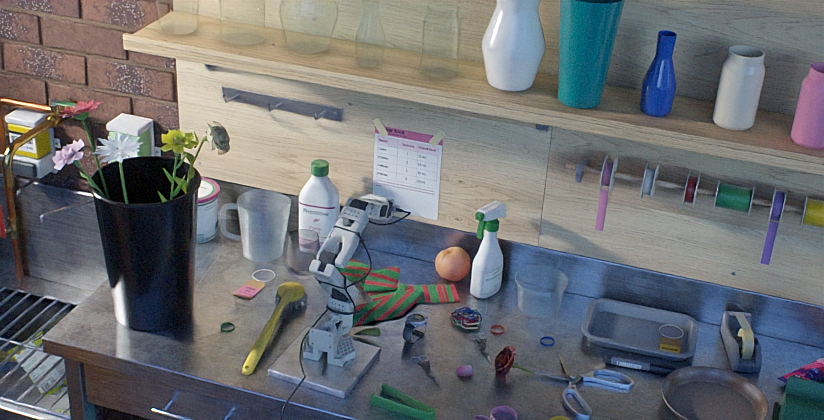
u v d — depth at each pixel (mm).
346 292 2267
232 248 2727
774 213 2273
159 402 2391
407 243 2713
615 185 2463
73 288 3125
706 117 2235
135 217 2258
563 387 2312
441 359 2376
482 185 2570
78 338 2380
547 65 2393
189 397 2356
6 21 2830
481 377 2328
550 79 2371
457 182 2588
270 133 2695
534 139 2478
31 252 3126
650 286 2551
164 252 2318
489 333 2467
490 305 2563
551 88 2328
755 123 2221
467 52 2439
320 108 2613
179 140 2183
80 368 2429
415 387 2289
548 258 2605
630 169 2435
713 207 2316
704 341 2480
